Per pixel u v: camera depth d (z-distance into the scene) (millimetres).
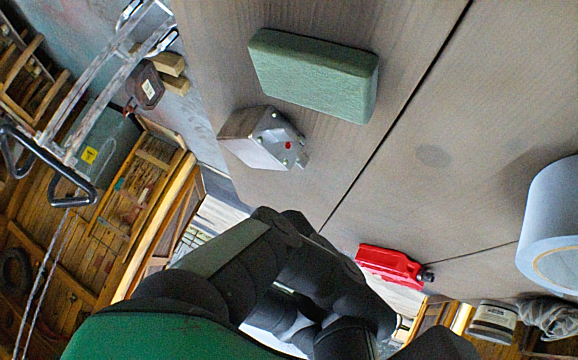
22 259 3173
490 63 113
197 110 2546
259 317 108
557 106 108
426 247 364
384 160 233
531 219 144
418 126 179
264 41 154
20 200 3492
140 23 1670
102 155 3203
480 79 124
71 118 3994
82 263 3418
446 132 170
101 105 925
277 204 499
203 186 5178
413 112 170
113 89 945
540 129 126
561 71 92
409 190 257
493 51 107
